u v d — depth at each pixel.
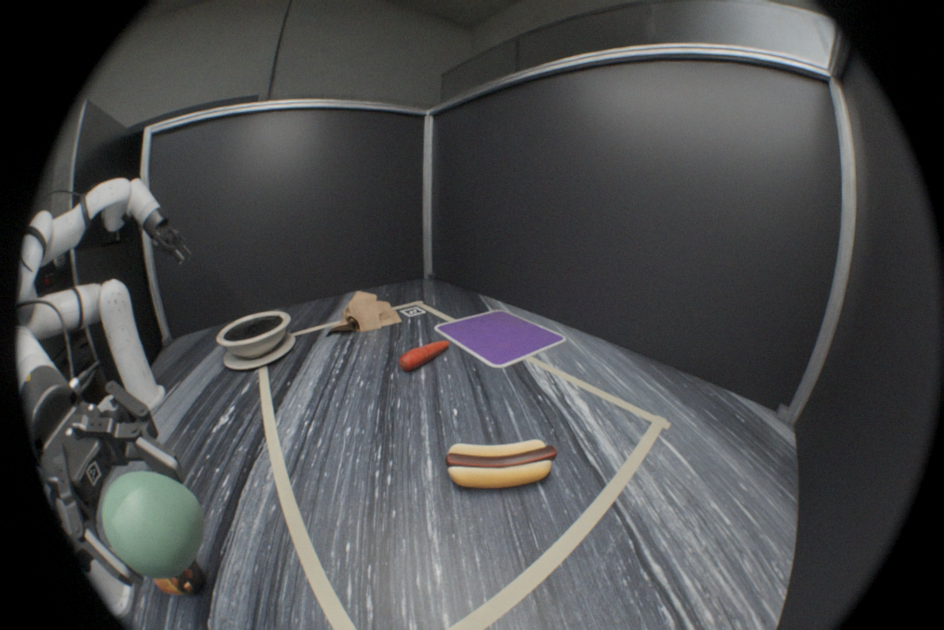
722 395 0.515
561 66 0.586
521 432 0.457
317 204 0.961
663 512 0.286
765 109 0.277
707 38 0.402
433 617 0.184
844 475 0.116
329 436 0.417
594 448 0.416
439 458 0.399
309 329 0.808
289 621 0.138
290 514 0.268
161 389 0.405
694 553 0.215
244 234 0.798
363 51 1.375
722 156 0.410
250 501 0.265
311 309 0.977
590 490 0.341
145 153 0.363
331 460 0.371
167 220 0.392
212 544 0.180
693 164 0.472
